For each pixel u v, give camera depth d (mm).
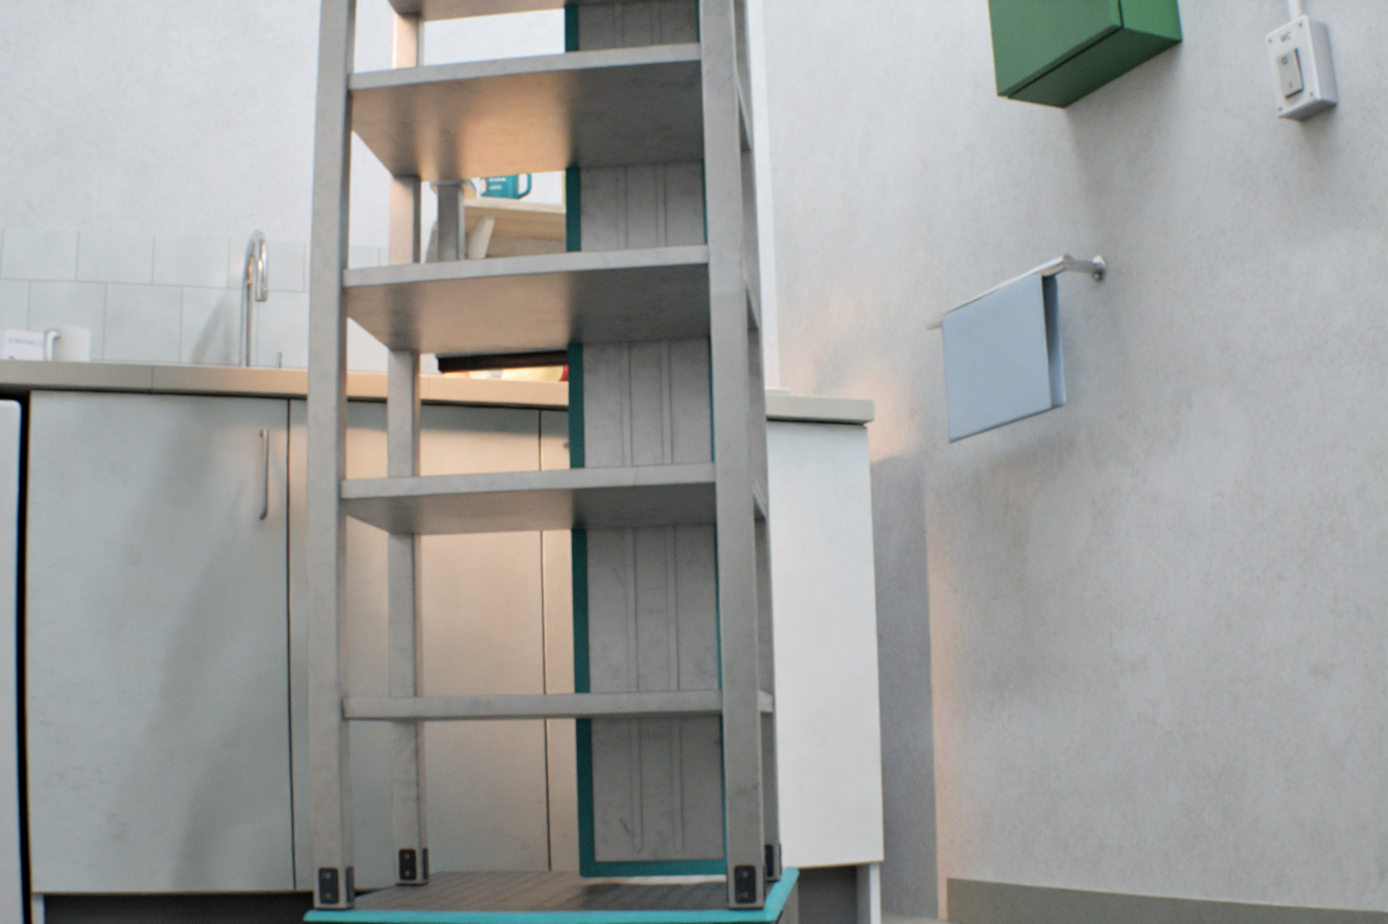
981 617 2842
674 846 2288
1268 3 2161
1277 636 2148
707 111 2020
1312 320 2096
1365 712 1983
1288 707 2121
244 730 2504
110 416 2491
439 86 2094
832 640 2896
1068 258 2505
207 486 2534
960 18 2930
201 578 2512
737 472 1957
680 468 1975
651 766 2306
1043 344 2544
